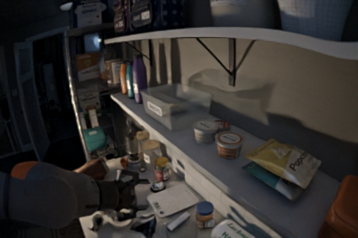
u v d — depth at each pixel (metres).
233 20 0.340
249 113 0.624
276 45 0.460
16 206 0.222
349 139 0.313
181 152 0.570
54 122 4.535
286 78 0.467
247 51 0.559
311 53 0.367
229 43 0.604
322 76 0.358
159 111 0.702
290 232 0.271
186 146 0.590
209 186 0.924
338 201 0.214
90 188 0.385
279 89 0.498
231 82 0.650
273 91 0.519
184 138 0.634
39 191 0.260
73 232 1.709
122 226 0.822
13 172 0.294
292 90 0.460
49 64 4.203
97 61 1.590
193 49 0.783
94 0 1.258
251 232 0.712
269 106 0.546
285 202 0.348
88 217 0.885
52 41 4.437
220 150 0.508
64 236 1.630
